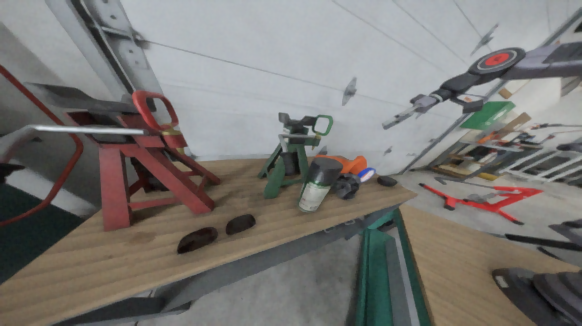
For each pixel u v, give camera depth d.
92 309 0.161
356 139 0.962
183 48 0.368
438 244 0.409
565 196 1.915
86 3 0.277
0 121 0.373
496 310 0.270
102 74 0.331
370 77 0.642
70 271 0.160
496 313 0.265
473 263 0.363
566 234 0.329
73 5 0.280
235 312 0.457
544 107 2.401
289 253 0.490
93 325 0.202
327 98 0.639
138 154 0.181
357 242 0.777
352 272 0.622
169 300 0.340
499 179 2.309
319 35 0.455
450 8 0.547
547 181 2.347
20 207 0.357
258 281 0.546
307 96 0.596
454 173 2.085
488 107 1.374
